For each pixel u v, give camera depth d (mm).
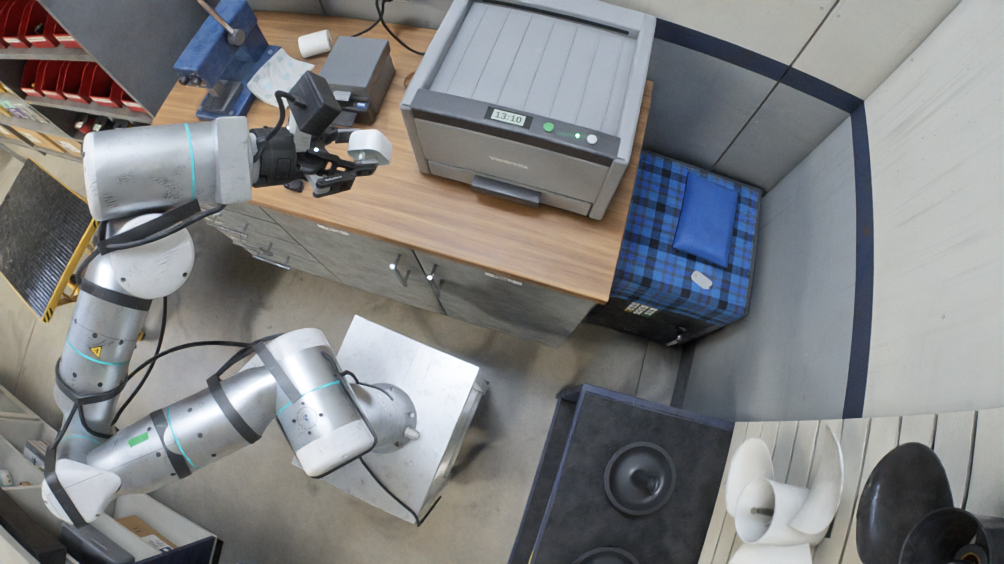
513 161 847
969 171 515
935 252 580
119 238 397
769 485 702
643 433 1150
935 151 603
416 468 976
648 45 813
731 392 1256
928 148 623
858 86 831
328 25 1144
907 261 650
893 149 732
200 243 1933
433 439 993
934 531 331
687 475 1119
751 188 1319
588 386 1187
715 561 958
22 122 1642
